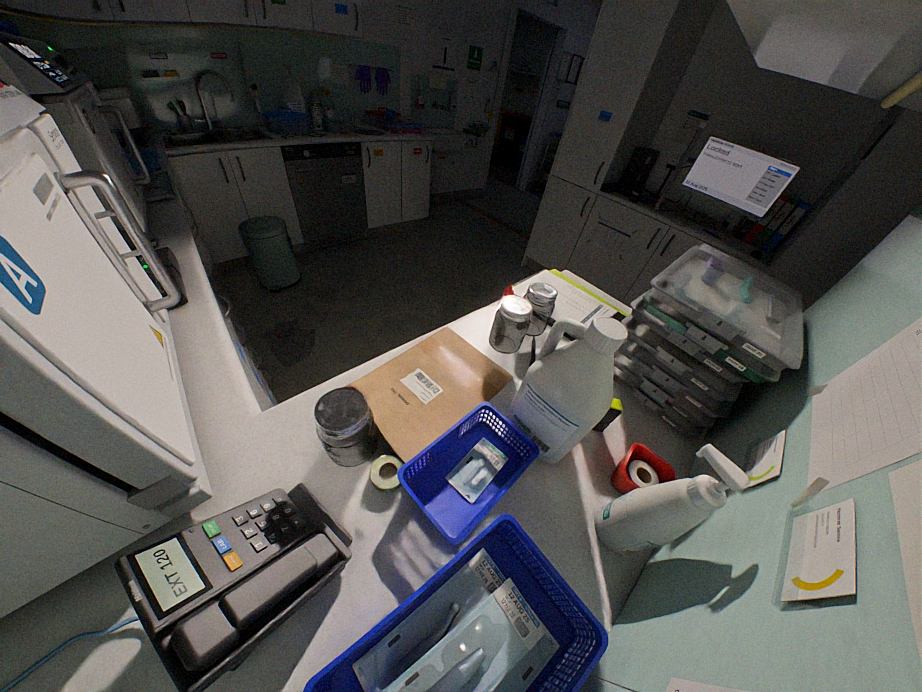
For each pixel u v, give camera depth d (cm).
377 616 31.7
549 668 30.0
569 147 197.4
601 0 314.8
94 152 50.5
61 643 23.4
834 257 118.6
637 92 154.3
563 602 32.7
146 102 150.5
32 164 22.0
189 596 22.8
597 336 32.7
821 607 16.1
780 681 14.3
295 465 42.2
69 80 47.3
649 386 56.2
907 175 90.3
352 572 34.3
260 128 194.2
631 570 38.6
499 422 52.9
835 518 19.1
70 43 113.4
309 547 31.0
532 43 486.7
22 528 19.5
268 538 31.3
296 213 211.4
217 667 19.1
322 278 219.6
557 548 39.6
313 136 190.4
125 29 124.1
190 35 144.6
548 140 424.7
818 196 150.2
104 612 26.2
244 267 214.3
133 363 29.1
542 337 71.7
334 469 42.8
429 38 233.3
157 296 50.4
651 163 201.9
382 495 41.3
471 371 60.0
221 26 147.0
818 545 18.8
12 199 17.7
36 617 24.1
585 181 200.0
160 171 117.2
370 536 37.4
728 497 34.8
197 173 156.7
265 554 29.8
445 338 65.7
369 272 234.1
